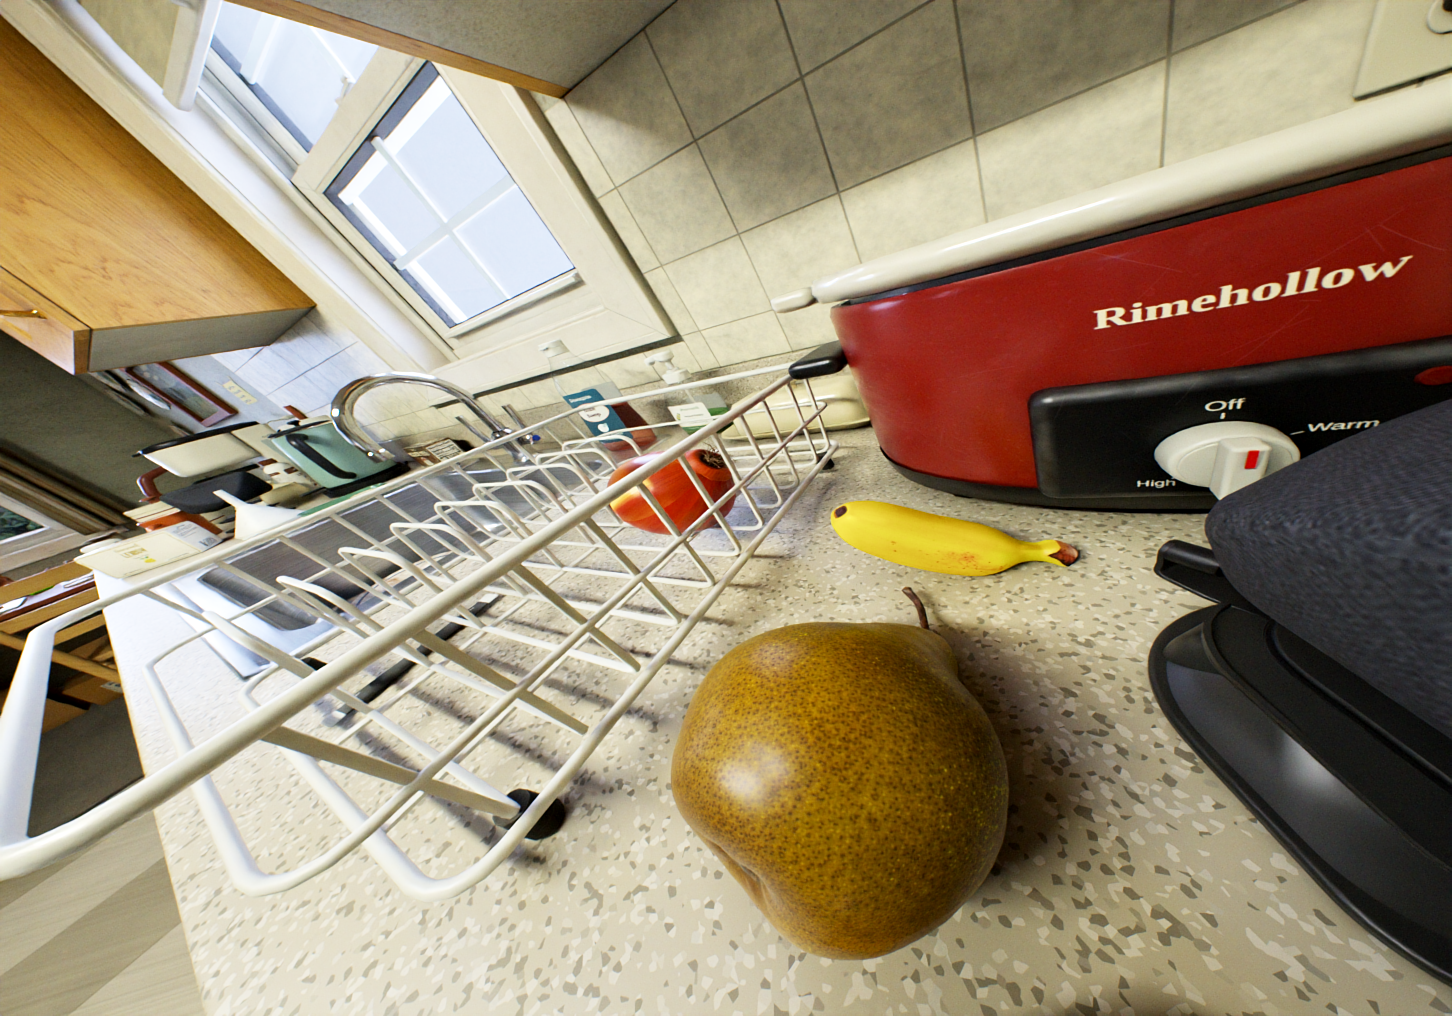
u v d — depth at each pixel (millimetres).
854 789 79
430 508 877
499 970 112
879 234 408
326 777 166
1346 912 83
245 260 785
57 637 1435
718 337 561
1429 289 113
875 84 335
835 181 391
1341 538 53
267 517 840
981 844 80
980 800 83
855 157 373
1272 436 134
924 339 181
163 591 589
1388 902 82
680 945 106
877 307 188
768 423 475
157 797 73
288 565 707
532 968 110
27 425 2023
